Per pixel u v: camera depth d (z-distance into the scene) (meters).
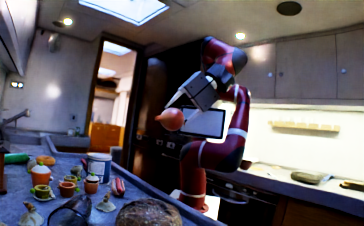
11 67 1.433
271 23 1.292
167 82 2.123
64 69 1.981
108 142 5.076
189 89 0.650
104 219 0.477
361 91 0.978
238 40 1.702
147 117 2.336
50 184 0.622
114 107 5.839
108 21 1.621
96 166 0.725
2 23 0.542
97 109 5.562
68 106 2.041
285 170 1.551
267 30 1.409
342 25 1.059
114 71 4.333
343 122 1.273
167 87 2.111
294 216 0.973
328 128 1.300
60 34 1.757
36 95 1.800
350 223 0.761
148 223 0.400
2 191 0.449
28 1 0.816
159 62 2.301
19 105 1.685
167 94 2.094
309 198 0.919
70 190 0.556
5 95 1.584
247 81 1.692
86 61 2.140
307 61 1.280
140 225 0.396
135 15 1.657
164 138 2.034
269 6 1.094
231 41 1.751
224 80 0.654
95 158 0.726
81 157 1.106
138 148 2.405
